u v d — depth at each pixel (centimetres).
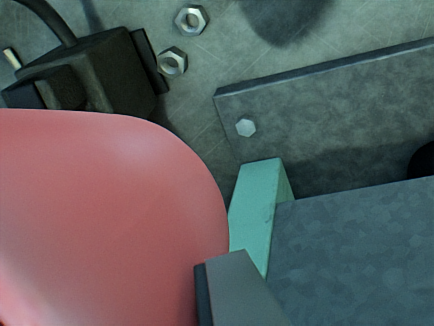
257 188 43.0
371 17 43.3
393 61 42.2
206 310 5.7
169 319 5.7
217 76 47.4
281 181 44.8
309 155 47.1
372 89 43.5
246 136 47.0
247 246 35.8
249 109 45.7
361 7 43.0
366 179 47.5
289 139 46.6
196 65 47.2
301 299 29.9
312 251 33.7
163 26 45.9
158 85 47.9
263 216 38.7
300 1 43.4
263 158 47.8
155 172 8.8
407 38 43.7
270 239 36.2
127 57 44.2
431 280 28.3
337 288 29.9
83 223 5.4
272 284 31.9
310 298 29.8
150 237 6.6
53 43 47.9
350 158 46.7
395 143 45.5
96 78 38.3
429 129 44.5
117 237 5.8
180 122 50.1
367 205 36.6
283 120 45.8
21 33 47.9
